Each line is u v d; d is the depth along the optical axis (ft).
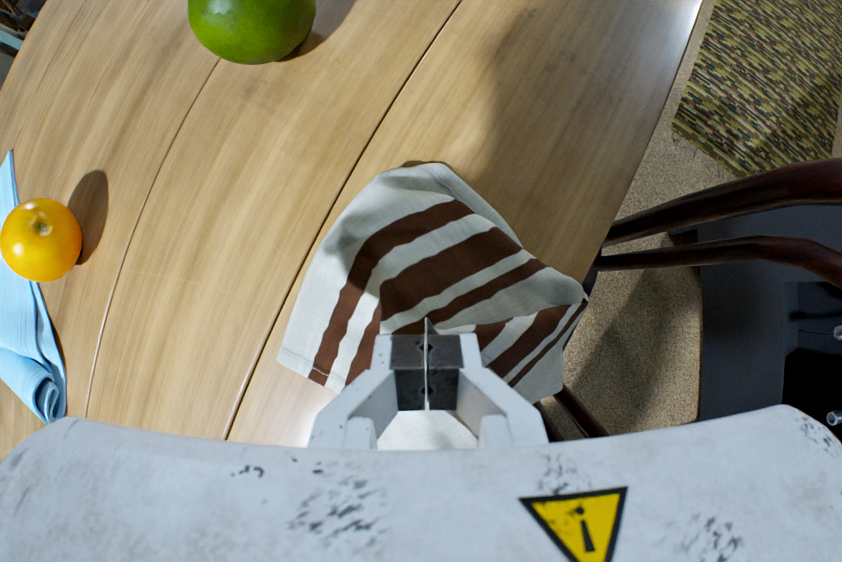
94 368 0.716
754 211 0.731
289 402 0.640
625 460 0.185
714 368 2.223
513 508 0.166
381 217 0.492
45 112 0.732
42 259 0.553
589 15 0.551
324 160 0.618
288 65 0.623
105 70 0.694
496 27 0.574
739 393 1.918
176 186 0.660
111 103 0.687
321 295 0.591
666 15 0.530
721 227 2.055
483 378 0.289
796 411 0.196
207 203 0.650
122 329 0.690
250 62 0.540
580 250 0.572
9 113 0.770
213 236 0.650
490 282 0.526
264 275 0.638
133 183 0.677
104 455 0.175
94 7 0.705
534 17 0.565
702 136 2.720
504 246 0.529
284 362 0.613
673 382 2.845
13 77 0.773
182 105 0.656
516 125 0.578
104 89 0.692
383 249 0.494
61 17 0.732
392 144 0.603
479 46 0.579
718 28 2.619
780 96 2.562
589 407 2.945
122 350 0.693
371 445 0.234
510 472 0.185
